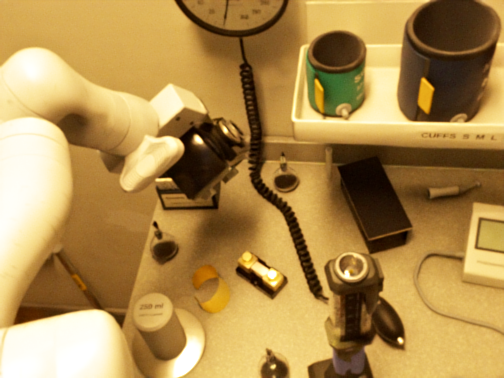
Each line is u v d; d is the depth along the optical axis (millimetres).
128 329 1058
